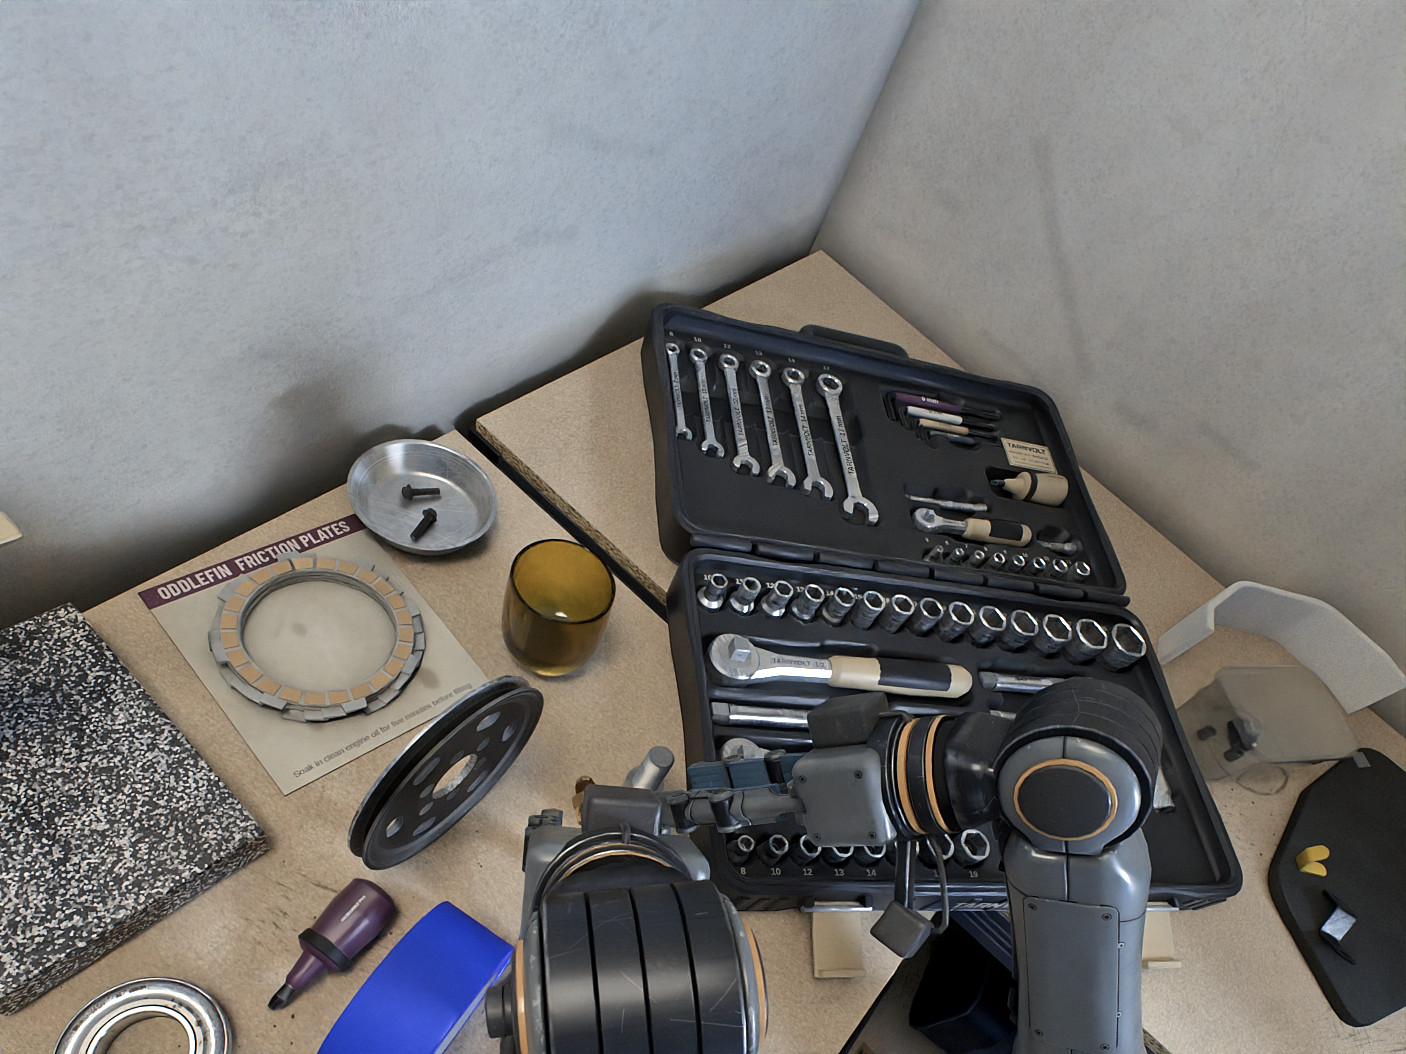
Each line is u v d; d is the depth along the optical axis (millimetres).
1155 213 804
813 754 427
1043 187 848
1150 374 889
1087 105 787
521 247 641
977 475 857
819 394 851
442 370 675
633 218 722
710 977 216
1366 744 902
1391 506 826
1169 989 674
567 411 759
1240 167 745
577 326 776
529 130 564
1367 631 907
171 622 556
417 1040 386
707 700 604
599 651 652
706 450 754
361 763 554
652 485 750
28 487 475
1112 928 382
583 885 282
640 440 771
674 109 660
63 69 351
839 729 423
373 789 419
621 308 811
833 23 738
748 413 819
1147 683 780
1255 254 775
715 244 858
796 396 826
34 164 367
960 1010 1227
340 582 605
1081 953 397
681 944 220
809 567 695
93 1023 430
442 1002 394
